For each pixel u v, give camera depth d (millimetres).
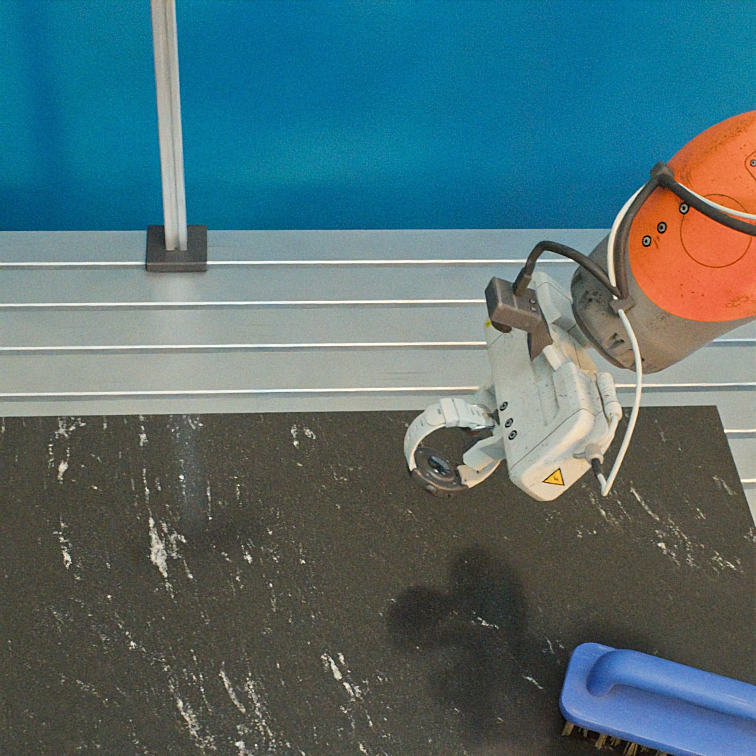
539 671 1120
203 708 1080
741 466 1286
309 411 1302
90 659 1103
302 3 1528
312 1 1527
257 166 1674
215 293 1404
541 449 1007
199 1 1517
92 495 1216
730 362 1379
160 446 1258
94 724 1065
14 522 1191
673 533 1224
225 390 1314
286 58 1574
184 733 1064
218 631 1128
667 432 1306
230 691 1091
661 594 1179
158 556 1175
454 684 1107
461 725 1082
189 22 1534
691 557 1207
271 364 1340
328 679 1104
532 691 1107
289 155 1667
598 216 1764
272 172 1682
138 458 1247
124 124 1620
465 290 1428
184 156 1657
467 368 1352
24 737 1054
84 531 1189
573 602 1168
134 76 1577
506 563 1191
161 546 1183
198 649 1115
